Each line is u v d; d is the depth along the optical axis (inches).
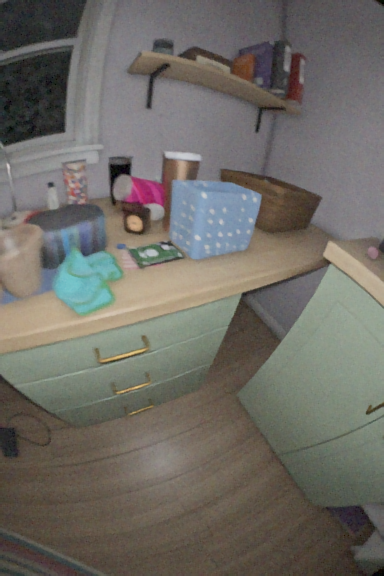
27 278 9.65
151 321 13.99
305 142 27.20
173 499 18.63
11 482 12.91
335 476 11.08
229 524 14.55
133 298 11.81
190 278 13.95
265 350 43.95
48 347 11.01
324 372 14.78
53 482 16.58
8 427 21.21
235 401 33.80
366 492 6.05
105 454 23.42
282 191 19.03
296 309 40.92
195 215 13.69
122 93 19.25
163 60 13.35
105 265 14.04
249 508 16.76
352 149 19.46
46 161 20.89
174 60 13.43
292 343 18.50
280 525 12.66
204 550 10.37
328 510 12.07
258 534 12.01
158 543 11.40
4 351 8.38
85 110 18.69
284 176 35.03
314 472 14.28
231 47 16.80
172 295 12.38
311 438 15.82
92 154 23.75
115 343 13.78
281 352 20.14
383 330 9.32
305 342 16.88
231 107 26.62
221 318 18.31
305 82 19.35
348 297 12.14
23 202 23.01
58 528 9.44
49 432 23.59
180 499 18.69
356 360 11.57
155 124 24.88
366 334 10.73
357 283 11.39
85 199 24.08
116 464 22.39
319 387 15.31
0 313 9.16
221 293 14.14
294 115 26.12
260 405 24.70
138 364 17.10
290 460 18.79
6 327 8.53
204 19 11.15
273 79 17.13
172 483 20.97
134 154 27.06
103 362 12.41
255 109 28.06
